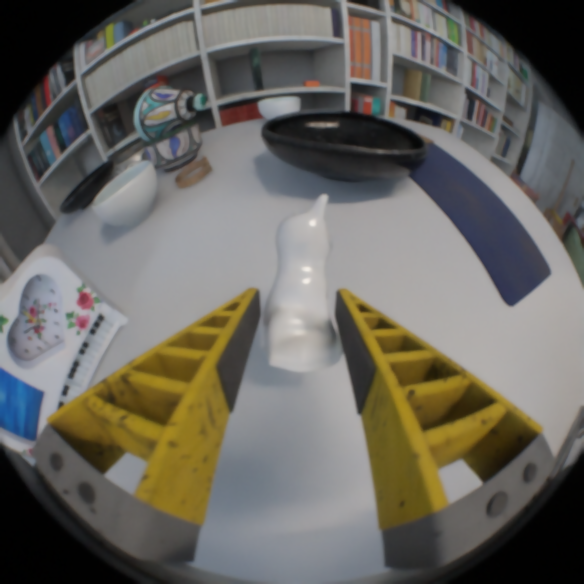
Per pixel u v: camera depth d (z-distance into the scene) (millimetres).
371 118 275
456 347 138
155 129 244
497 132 575
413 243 198
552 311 128
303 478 102
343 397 131
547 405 70
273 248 203
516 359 117
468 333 142
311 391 135
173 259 208
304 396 134
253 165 308
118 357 151
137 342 159
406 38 248
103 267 219
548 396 75
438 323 151
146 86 331
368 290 173
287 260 90
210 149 389
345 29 267
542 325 125
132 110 569
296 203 239
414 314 158
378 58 392
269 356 81
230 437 119
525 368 109
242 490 97
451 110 589
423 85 492
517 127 484
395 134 265
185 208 259
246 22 219
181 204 266
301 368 74
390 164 176
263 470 106
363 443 112
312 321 86
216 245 212
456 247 194
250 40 301
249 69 617
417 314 158
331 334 88
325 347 80
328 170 200
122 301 185
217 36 251
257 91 511
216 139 432
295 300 86
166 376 50
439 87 542
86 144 554
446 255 188
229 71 600
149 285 193
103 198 221
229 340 57
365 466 102
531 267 167
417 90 511
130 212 219
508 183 330
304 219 84
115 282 201
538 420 68
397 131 258
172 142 278
